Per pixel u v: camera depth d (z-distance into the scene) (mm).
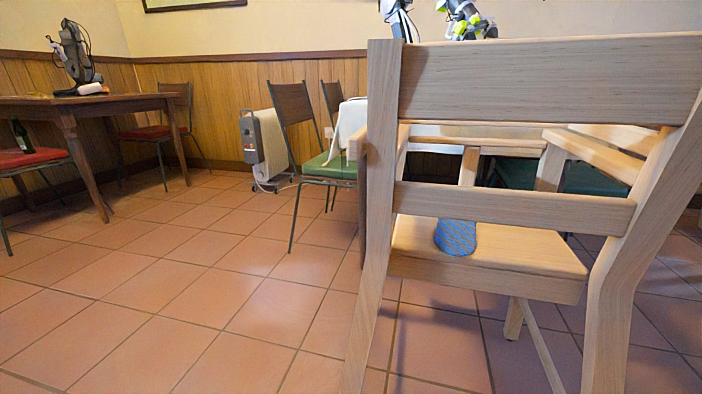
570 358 881
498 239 491
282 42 2144
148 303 1116
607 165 389
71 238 1588
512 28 1748
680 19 1542
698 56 254
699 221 1622
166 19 2315
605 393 405
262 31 2151
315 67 2153
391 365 865
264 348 924
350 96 2168
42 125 2000
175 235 1605
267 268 1316
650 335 955
